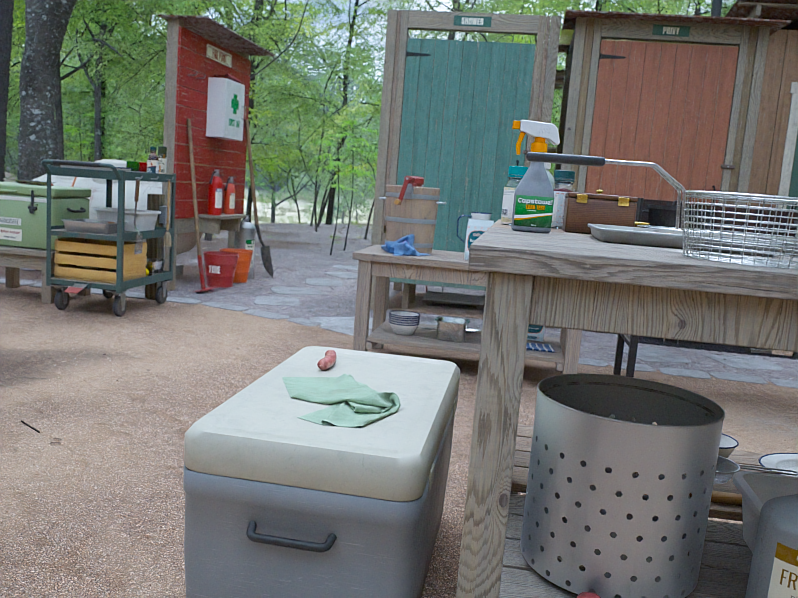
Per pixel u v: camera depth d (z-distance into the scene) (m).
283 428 1.383
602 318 1.039
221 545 1.342
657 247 1.316
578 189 5.087
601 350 4.604
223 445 1.308
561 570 1.253
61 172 4.345
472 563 1.108
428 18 5.095
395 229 3.804
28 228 4.711
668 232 1.531
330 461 1.277
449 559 1.841
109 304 4.867
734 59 4.798
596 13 4.796
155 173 4.662
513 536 1.467
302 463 1.287
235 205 6.644
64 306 4.563
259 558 1.333
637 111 4.949
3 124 7.786
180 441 2.504
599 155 5.031
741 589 1.318
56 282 4.453
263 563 1.333
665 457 1.172
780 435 3.088
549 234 1.479
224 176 6.333
